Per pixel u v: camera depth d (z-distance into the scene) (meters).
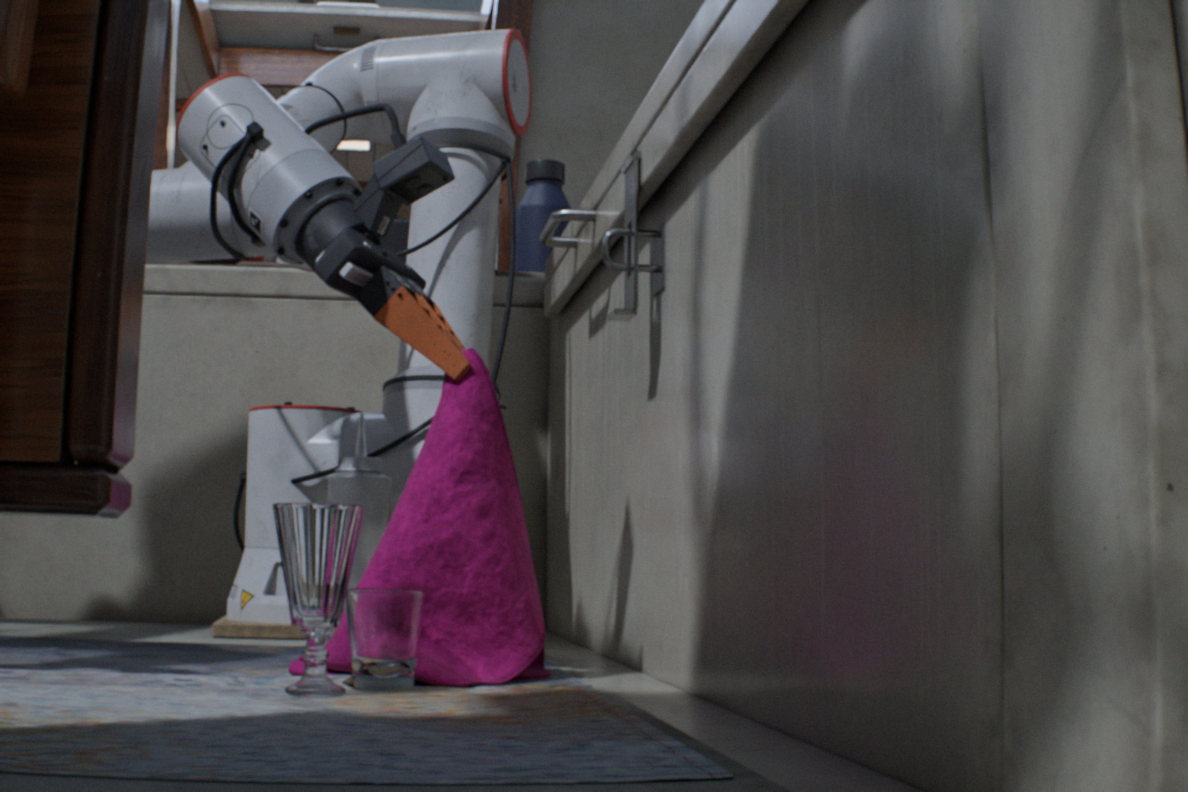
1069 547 0.368
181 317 1.461
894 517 0.500
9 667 0.804
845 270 0.562
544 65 2.256
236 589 1.247
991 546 0.417
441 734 0.590
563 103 2.252
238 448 1.453
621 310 0.913
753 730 0.628
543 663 0.922
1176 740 0.318
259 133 0.905
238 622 1.208
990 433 0.422
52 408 0.338
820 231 0.596
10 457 0.334
